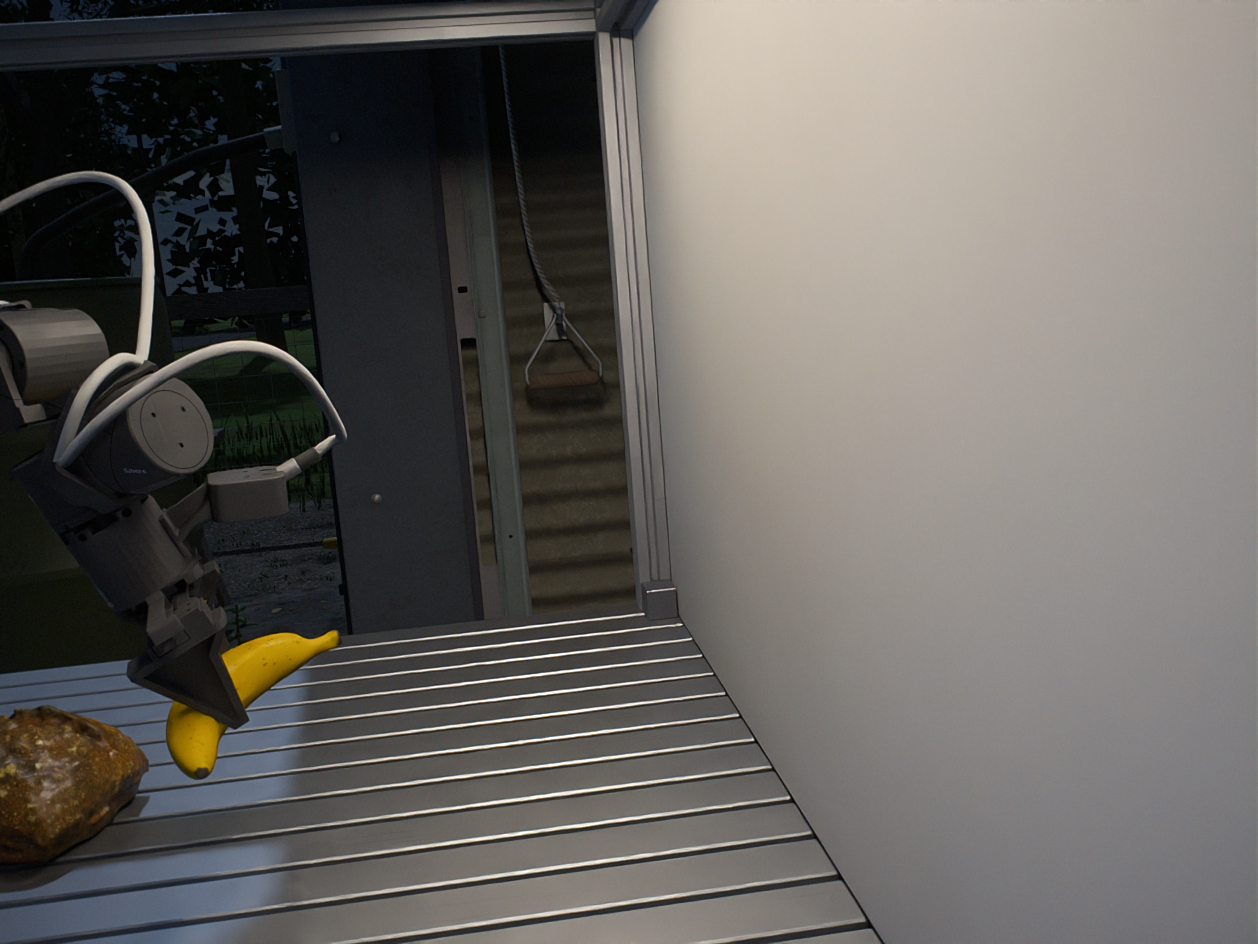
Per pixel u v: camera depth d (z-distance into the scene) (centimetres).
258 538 565.9
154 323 239.5
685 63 94.2
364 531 186.8
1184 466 31.6
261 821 84.1
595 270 200.4
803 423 69.2
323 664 119.2
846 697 65.7
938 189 46.2
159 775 93.9
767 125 71.0
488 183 186.2
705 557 106.6
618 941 65.3
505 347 190.6
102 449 60.5
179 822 85.0
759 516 83.2
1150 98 31.5
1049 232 37.7
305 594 449.6
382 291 181.5
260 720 104.6
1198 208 29.9
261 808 86.3
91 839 83.3
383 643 125.1
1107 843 37.7
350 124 177.2
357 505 186.0
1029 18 37.7
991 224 41.8
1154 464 33.0
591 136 198.5
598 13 119.0
